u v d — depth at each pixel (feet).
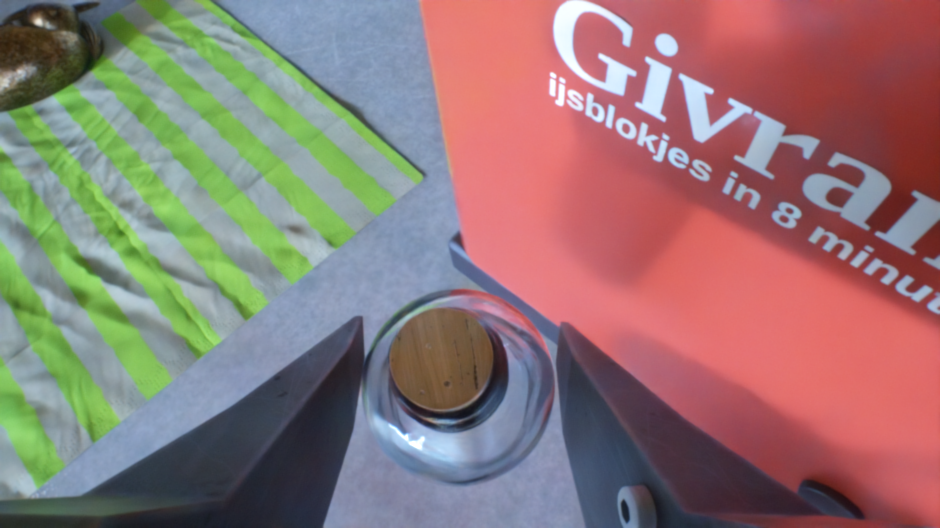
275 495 0.274
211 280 1.197
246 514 0.247
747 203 0.484
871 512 0.691
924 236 0.394
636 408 0.302
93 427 1.071
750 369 0.655
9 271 1.248
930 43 0.313
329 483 0.348
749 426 0.750
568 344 0.373
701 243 0.561
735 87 0.414
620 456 0.291
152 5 1.635
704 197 0.514
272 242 1.229
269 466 0.265
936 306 0.425
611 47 0.467
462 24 0.579
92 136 1.417
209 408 1.075
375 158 1.314
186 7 1.619
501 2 0.518
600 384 0.325
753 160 0.447
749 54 0.389
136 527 0.177
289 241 1.228
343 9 1.565
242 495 0.242
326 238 1.225
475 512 0.955
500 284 1.008
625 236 0.642
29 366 1.135
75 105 1.469
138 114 1.439
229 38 1.544
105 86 1.492
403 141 1.334
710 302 0.618
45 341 1.154
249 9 1.597
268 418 0.284
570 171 0.627
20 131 1.442
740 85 0.410
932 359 0.464
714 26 0.393
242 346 1.128
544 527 0.936
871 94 0.353
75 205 1.318
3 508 0.175
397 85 1.418
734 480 0.250
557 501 0.952
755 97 0.409
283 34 1.538
